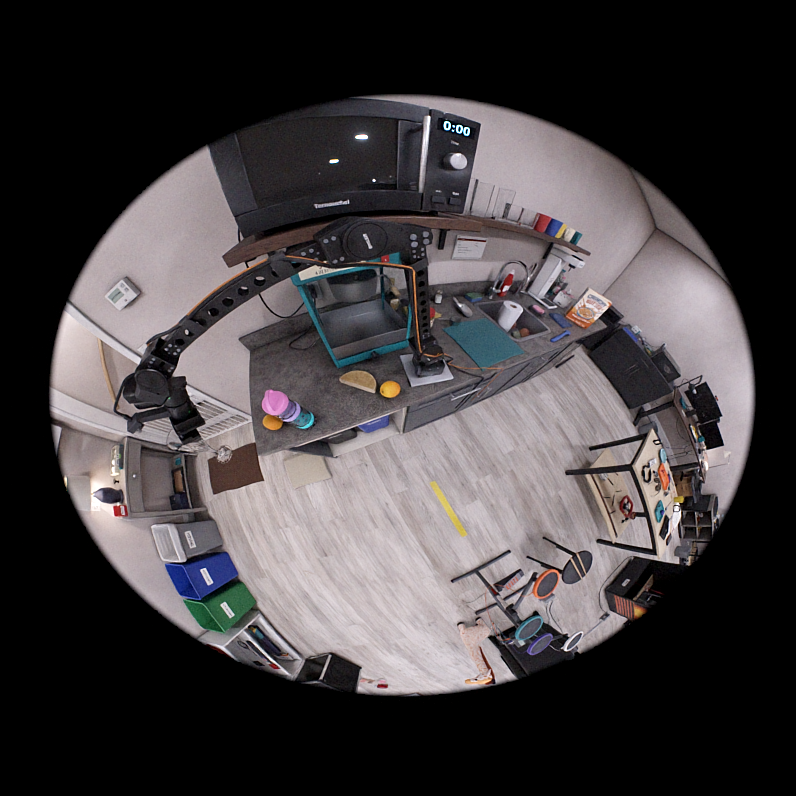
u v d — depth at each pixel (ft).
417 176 0.524
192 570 1.285
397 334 2.107
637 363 4.403
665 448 4.106
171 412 0.682
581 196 1.039
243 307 1.770
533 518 3.644
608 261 3.083
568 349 3.908
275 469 4.170
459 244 2.088
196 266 0.959
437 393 2.182
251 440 4.499
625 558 2.127
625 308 4.745
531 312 3.145
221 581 1.681
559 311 3.351
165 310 1.077
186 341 0.528
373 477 4.263
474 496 4.051
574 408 5.337
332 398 2.058
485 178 1.018
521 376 4.337
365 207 0.675
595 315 2.690
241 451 4.294
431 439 4.785
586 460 4.387
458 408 4.419
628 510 2.640
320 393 2.084
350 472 4.295
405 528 3.648
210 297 0.441
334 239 0.506
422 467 4.423
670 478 1.642
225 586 1.757
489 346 2.524
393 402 2.058
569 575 1.715
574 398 5.545
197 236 0.695
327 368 2.257
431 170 0.487
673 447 3.698
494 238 2.086
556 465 4.375
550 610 1.758
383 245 0.597
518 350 2.521
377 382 2.176
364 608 2.340
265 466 4.179
